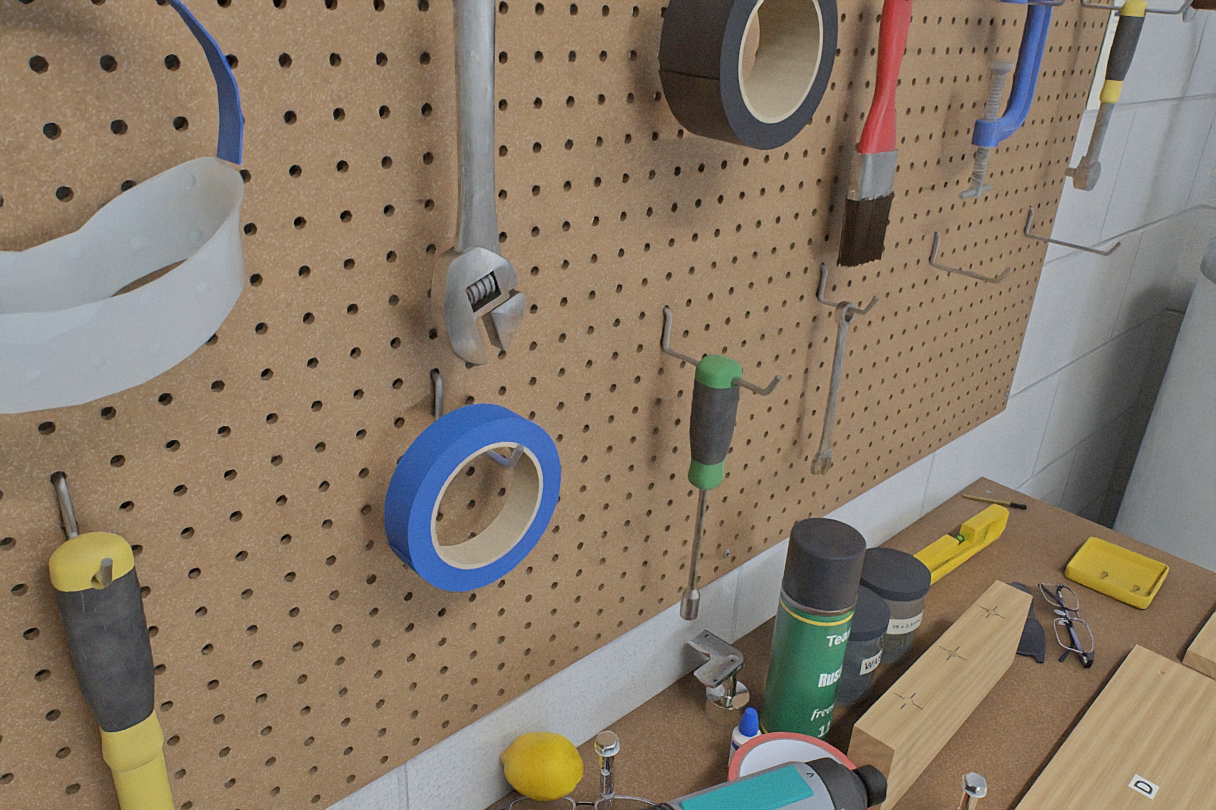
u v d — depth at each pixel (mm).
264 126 428
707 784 810
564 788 737
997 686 947
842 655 804
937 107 857
